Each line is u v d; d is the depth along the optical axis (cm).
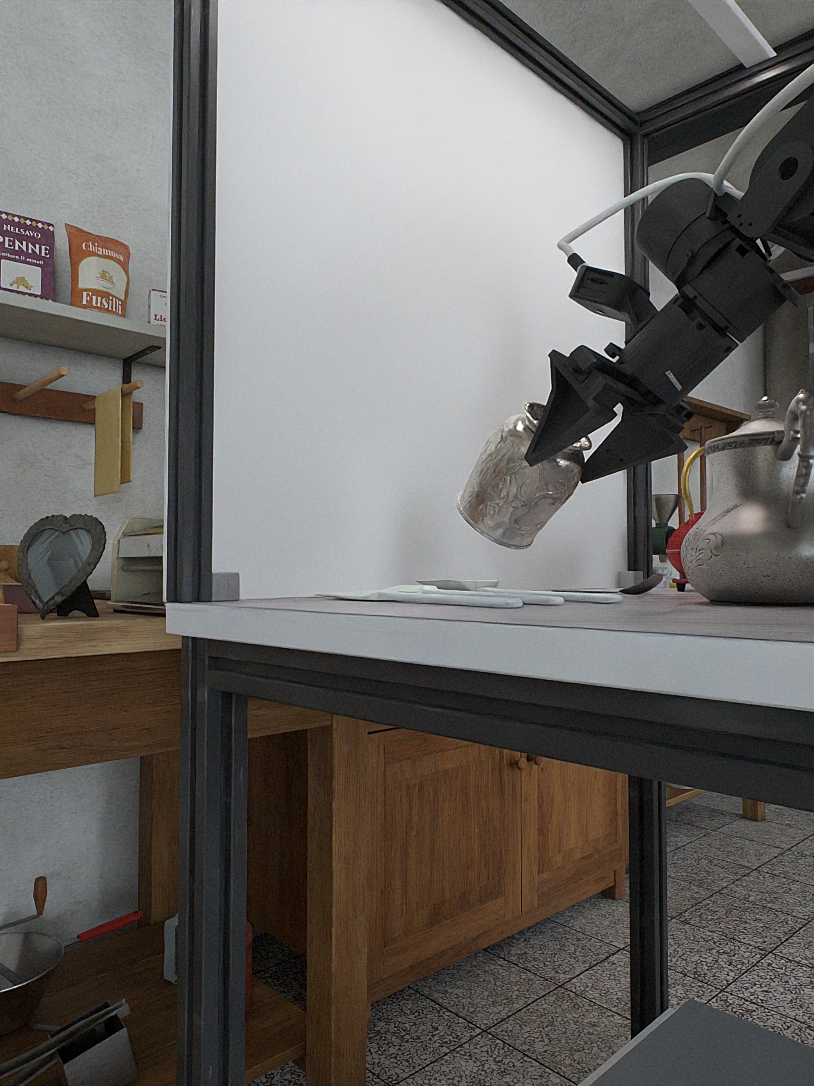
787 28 231.6
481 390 102.1
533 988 171.3
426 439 94.4
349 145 86.9
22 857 159.7
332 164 85.0
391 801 159.1
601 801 208.7
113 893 172.1
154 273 182.5
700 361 53.6
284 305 79.9
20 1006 124.0
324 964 120.6
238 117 76.6
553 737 41.5
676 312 53.3
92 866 169.2
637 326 56.8
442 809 168.3
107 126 175.9
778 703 32.5
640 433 62.0
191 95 69.6
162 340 161.8
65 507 167.4
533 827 188.8
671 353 53.6
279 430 79.1
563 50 249.4
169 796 168.6
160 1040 124.1
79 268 160.3
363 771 124.2
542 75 113.1
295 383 80.7
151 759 167.0
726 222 52.6
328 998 119.6
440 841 167.6
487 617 47.7
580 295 59.4
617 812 214.8
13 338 160.5
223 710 68.6
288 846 170.9
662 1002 121.5
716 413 353.0
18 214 162.6
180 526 68.2
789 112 307.4
